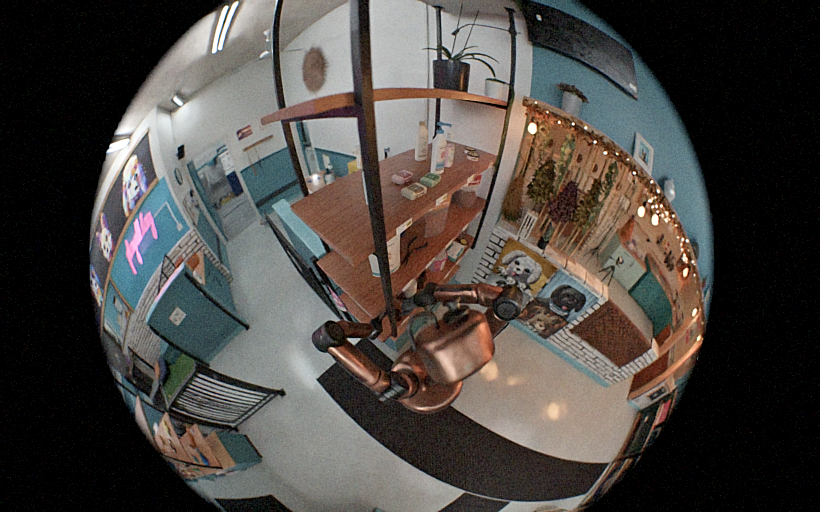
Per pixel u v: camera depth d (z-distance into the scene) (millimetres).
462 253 1494
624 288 1980
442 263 1319
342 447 1138
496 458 954
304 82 1685
